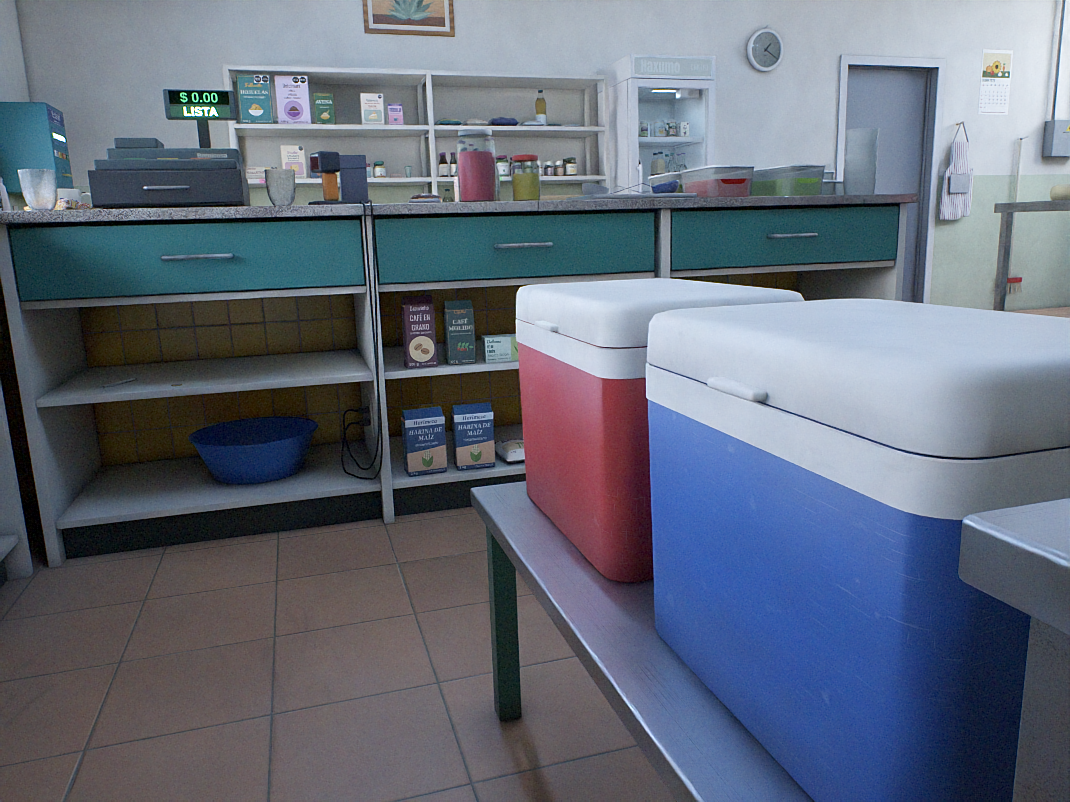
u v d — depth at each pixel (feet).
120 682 5.099
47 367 7.112
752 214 8.329
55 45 15.686
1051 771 1.061
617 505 3.112
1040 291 24.183
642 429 3.044
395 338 9.338
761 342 1.972
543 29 18.401
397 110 16.590
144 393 6.956
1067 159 23.562
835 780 1.843
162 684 5.060
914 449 1.497
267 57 16.826
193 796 4.026
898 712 1.622
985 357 1.540
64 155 14.440
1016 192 23.081
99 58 15.943
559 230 7.747
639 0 18.934
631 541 3.135
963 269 23.182
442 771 4.155
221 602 6.188
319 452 8.946
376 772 4.164
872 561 1.634
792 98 20.576
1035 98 22.821
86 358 8.420
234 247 6.917
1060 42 22.517
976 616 1.530
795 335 1.928
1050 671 1.049
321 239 7.116
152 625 5.849
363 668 5.174
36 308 6.594
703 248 8.235
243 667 5.232
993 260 23.443
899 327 2.015
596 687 4.876
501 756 4.260
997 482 1.471
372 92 17.563
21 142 13.636
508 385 9.855
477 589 6.274
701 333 2.251
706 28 19.550
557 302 3.454
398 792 4.008
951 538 1.493
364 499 7.842
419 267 7.416
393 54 17.547
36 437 6.741
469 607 5.975
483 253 7.569
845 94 20.961
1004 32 22.104
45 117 13.672
